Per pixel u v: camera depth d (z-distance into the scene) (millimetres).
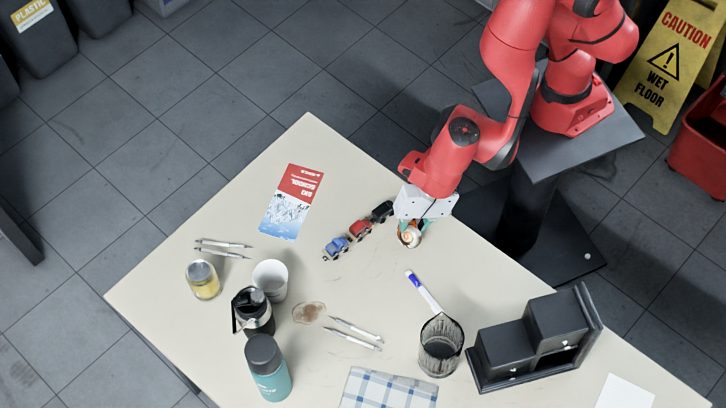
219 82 3070
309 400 1702
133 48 3160
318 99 3023
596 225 2740
